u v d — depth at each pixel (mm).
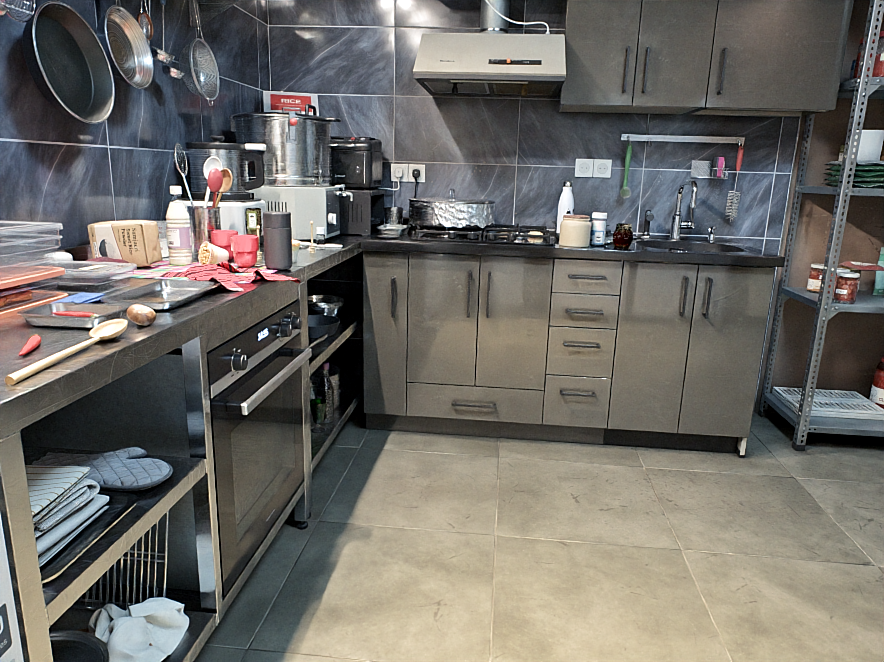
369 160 2811
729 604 1798
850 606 1805
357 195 2827
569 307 2638
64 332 1109
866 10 2805
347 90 3086
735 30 2570
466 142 3091
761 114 2891
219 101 2589
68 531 1017
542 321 2663
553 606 1766
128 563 1417
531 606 1763
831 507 2354
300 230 2490
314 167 2504
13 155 1534
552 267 2606
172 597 1516
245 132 2438
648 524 2199
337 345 2414
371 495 2336
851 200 2999
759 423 3149
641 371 2675
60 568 933
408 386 2790
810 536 2156
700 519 2242
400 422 2905
